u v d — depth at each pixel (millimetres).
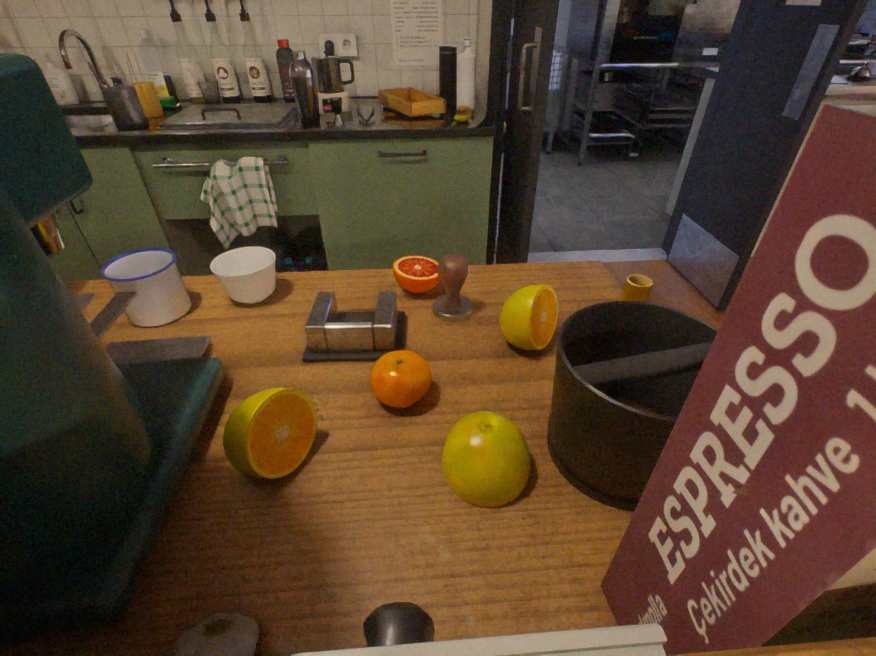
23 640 311
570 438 380
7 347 256
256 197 1636
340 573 346
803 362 151
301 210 1723
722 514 199
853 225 131
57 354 287
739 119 2006
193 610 326
